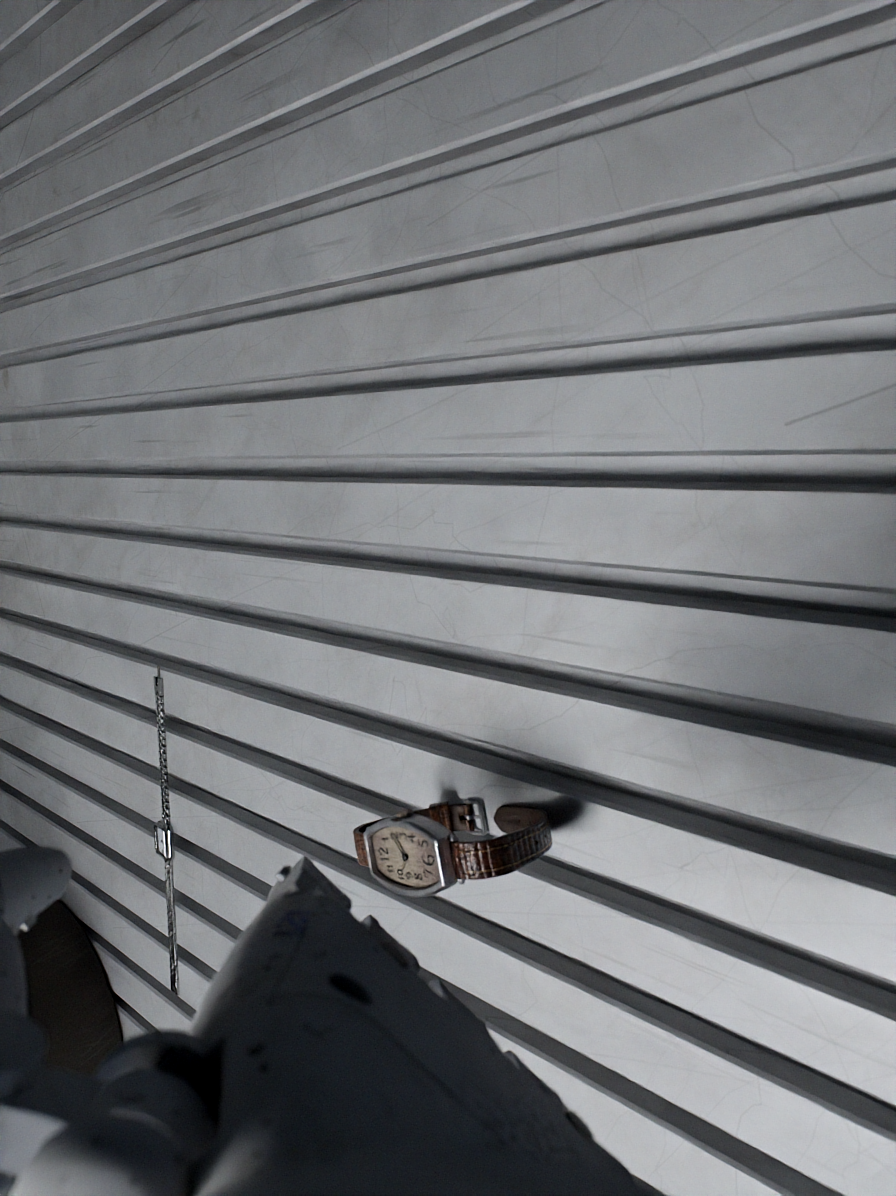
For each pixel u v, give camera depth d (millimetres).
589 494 313
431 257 351
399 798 404
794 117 250
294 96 394
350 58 367
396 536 384
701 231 286
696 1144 316
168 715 569
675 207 280
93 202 540
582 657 324
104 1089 110
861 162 241
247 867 502
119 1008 650
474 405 344
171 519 512
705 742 294
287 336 418
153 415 511
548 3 307
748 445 271
